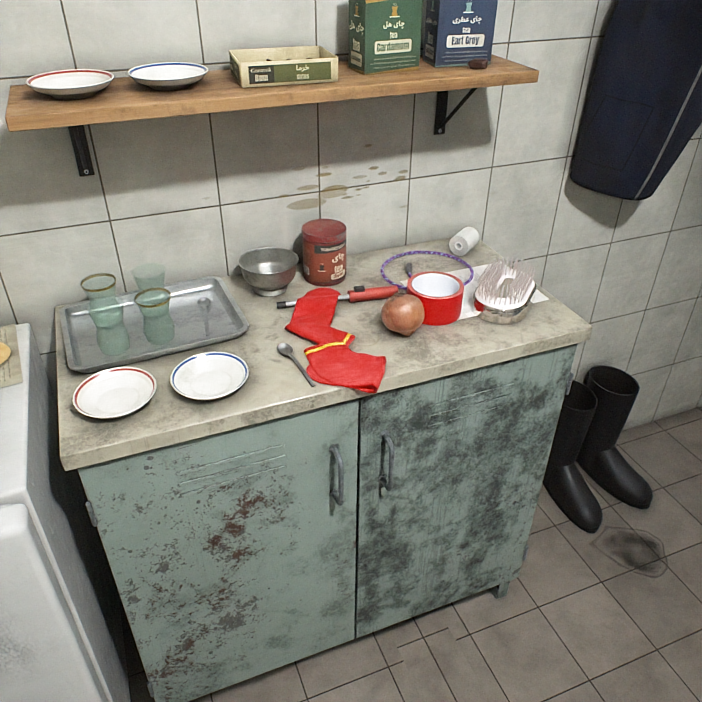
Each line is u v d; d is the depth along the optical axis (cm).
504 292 118.3
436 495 126.5
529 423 125.3
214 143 114.5
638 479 189.4
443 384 109.9
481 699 143.8
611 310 181.0
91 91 90.3
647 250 173.1
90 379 97.9
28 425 94.9
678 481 198.6
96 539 142.0
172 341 109.5
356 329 113.6
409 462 117.8
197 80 95.8
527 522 145.3
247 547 113.6
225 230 124.3
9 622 86.6
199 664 127.2
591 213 158.1
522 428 125.3
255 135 116.5
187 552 108.5
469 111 130.3
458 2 105.9
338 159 125.2
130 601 109.7
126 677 141.0
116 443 89.5
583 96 138.7
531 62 129.6
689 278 186.5
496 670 149.3
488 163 138.8
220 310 117.9
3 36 94.6
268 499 109.0
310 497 112.7
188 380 99.9
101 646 116.6
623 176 142.1
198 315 116.5
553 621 159.6
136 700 143.1
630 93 131.1
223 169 117.7
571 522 185.2
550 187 148.8
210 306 119.1
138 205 115.4
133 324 113.8
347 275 130.0
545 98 135.4
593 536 181.1
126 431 91.4
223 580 116.0
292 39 110.0
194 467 98.8
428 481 123.1
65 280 117.8
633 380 185.8
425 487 123.8
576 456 186.8
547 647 154.0
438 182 136.6
